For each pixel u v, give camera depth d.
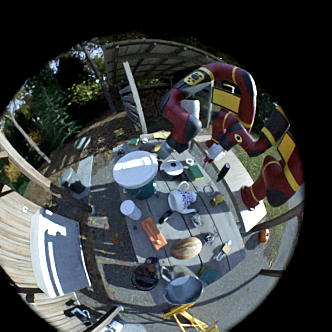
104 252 1.144
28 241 0.524
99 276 0.954
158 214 0.481
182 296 0.187
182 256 0.302
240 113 0.170
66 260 0.766
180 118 0.253
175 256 0.324
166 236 0.420
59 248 0.769
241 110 0.147
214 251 0.318
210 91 0.970
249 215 0.337
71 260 0.849
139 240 0.437
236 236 0.306
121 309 0.597
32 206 0.856
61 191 0.890
